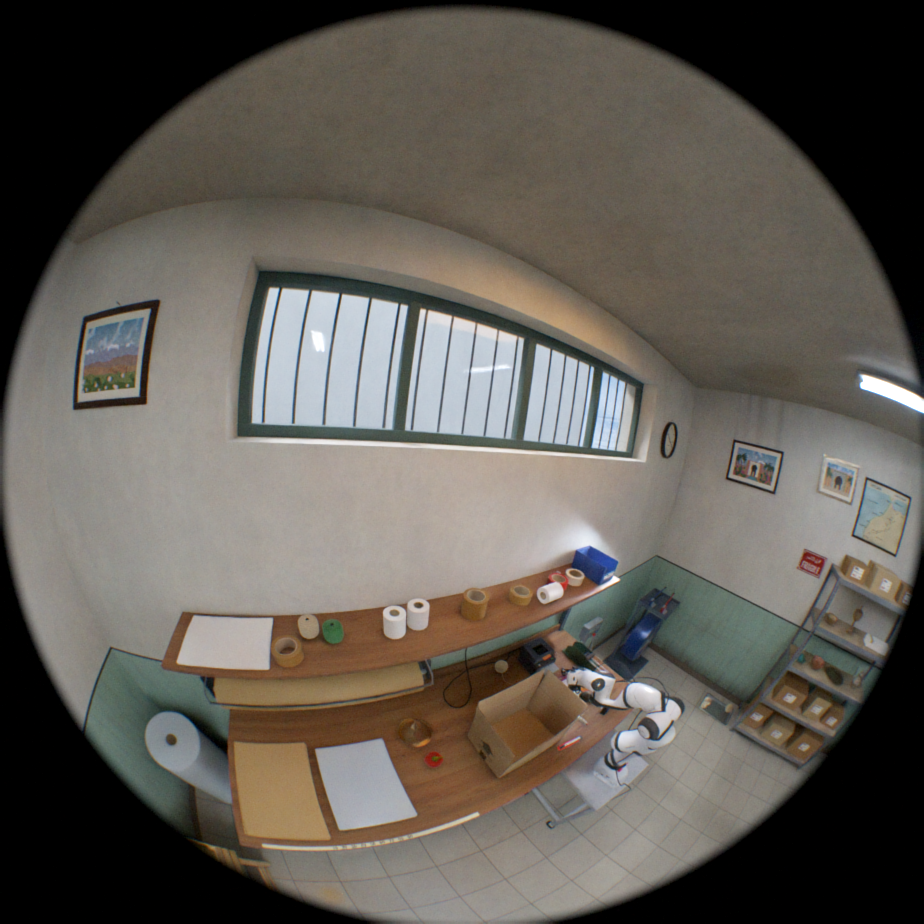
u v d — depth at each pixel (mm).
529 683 975
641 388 1740
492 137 315
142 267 279
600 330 1226
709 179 199
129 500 452
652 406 1693
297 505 782
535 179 448
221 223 395
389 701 1031
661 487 2059
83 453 294
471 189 529
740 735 734
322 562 862
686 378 1933
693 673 1742
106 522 387
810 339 448
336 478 826
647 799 607
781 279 329
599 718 946
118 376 350
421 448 941
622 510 1749
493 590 1233
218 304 502
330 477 816
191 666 414
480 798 552
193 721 581
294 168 348
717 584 1804
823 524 872
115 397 359
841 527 678
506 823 681
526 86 141
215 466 622
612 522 1715
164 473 526
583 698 1063
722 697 1298
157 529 529
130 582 455
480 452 1058
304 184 432
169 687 523
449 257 796
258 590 759
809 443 1046
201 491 609
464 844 514
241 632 644
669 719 517
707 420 2025
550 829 587
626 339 1351
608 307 1168
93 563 330
